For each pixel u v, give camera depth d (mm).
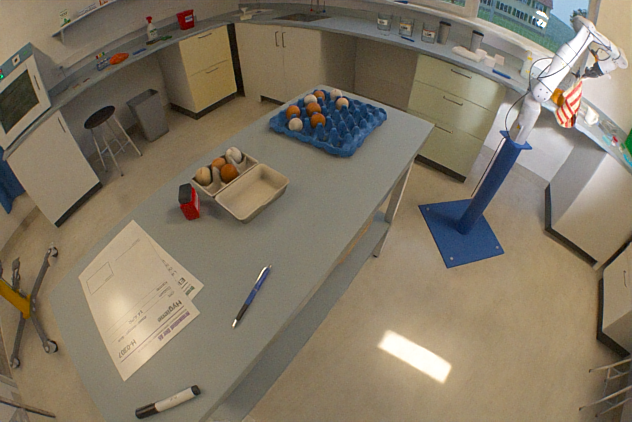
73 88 1329
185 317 424
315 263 503
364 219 571
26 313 972
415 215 1686
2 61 646
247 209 585
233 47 2901
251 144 743
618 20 489
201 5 2191
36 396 686
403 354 1140
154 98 2016
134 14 1654
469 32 1530
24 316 955
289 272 491
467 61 1300
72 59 1350
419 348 1154
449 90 1448
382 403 996
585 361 917
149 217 571
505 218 1673
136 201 1760
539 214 1701
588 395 750
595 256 1272
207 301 448
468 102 1417
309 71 2015
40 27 849
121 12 1523
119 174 1971
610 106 998
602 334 935
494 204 1759
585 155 1207
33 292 1084
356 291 1359
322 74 2012
